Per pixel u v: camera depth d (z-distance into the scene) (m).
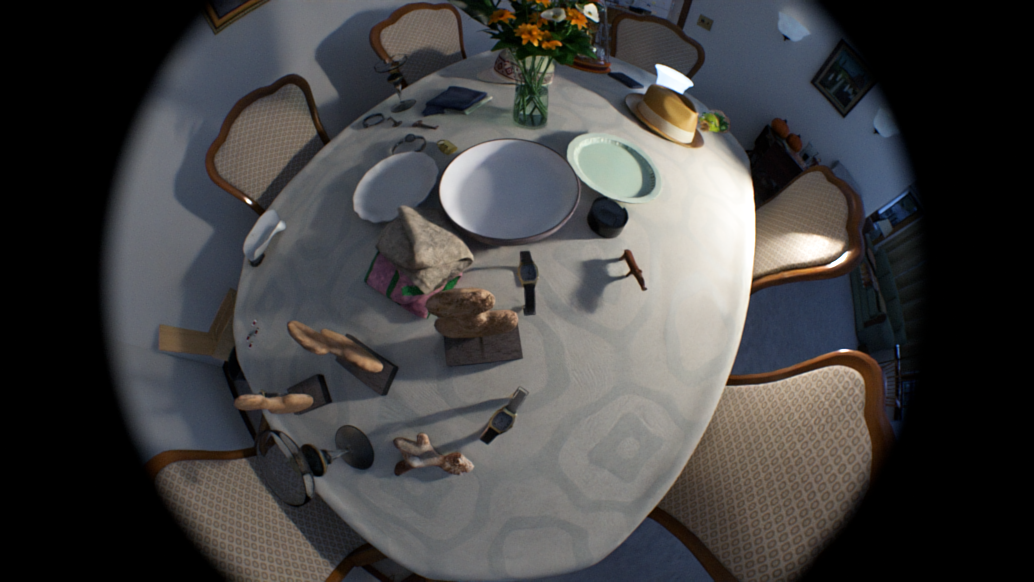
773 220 0.479
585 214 0.432
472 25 1.253
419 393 0.327
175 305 0.436
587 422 0.314
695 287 0.385
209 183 0.489
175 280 0.420
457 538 0.233
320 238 0.419
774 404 0.254
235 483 0.158
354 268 0.395
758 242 0.529
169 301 0.387
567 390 0.331
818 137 0.611
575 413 0.319
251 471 0.229
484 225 0.408
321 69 0.720
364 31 0.727
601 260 0.401
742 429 0.295
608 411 0.318
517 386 0.334
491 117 0.538
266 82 0.485
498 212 0.417
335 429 0.293
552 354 0.350
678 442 0.284
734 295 0.371
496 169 0.453
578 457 0.294
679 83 0.537
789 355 1.009
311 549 0.175
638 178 0.460
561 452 0.298
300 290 0.379
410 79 0.776
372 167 0.484
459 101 0.548
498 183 0.440
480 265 0.396
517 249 0.406
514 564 0.206
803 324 1.085
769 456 0.188
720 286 0.385
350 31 0.659
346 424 0.299
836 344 0.960
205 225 0.559
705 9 0.585
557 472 0.286
